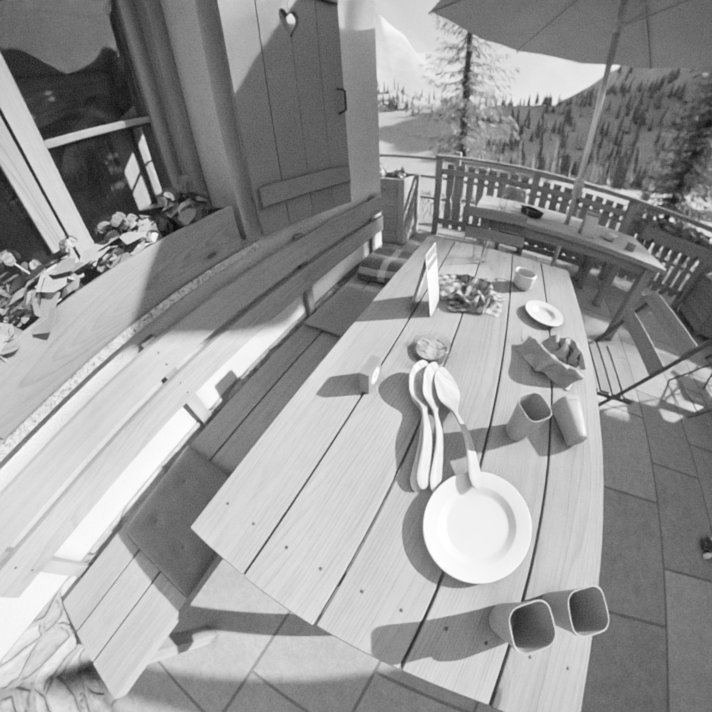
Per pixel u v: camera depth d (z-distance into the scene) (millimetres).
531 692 190
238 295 881
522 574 319
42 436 413
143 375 631
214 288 833
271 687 557
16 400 324
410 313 822
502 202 1924
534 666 215
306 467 496
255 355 1133
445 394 576
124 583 484
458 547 365
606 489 964
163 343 668
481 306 791
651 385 1356
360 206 1413
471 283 874
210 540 388
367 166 1407
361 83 1036
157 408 697
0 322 307
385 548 383
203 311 769
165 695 482
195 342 775
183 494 676
